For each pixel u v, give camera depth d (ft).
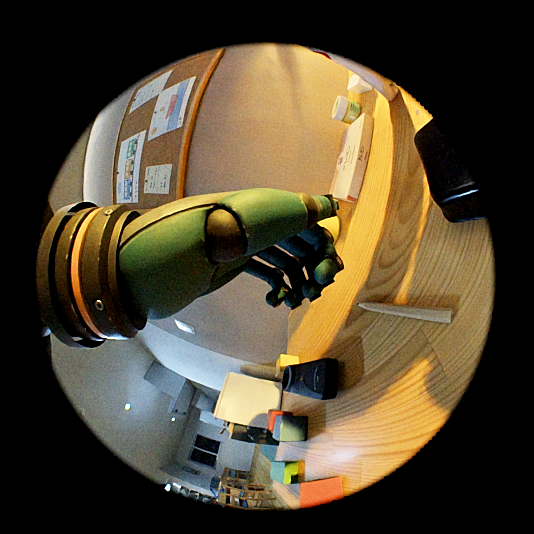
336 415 0.271
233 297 1.520
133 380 3.165
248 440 2.966
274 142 0.719
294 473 0.179
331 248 0.300
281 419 0.401
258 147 0.753
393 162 0.221
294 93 0.431
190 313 1.836
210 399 7.630
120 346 2.868
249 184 0.919
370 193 0.382
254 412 1.826
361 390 0.241
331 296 0.633
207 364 2.899
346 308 0.474
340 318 0.498
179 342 2.533
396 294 0.244
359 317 0.379
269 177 0.874
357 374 0.288
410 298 0.196
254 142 0.733
